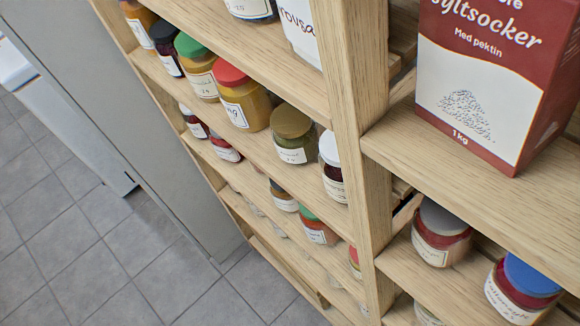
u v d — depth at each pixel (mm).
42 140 2585
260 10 493
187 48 763
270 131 792
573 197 326
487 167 354
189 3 569
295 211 1027
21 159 2529
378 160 395
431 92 356
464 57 301
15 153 2568
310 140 698
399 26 467
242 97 721
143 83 1103
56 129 1746
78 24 969
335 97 375
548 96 272
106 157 1978
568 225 315
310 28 400
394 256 617
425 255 577
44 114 1679
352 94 351
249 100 730
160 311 1841
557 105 298
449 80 329
